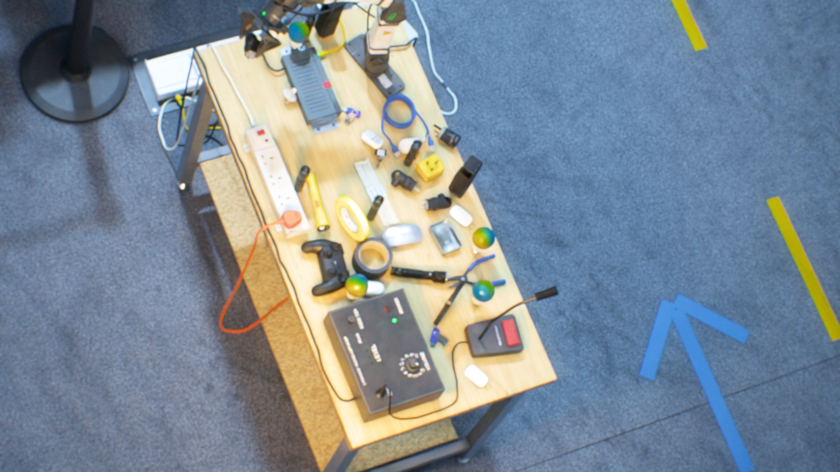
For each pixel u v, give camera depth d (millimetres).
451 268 5946
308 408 6404
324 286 5801
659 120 7240
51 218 6651
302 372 6443
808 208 7233
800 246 7171
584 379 6824
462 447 6472
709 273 7061
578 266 6970
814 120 7370
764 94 7367
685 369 6911
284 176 5906
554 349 6842
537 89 7185
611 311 6934
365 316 5746
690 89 7311
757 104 7346
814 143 7335
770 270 7113
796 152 7306
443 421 6478
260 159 5910
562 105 7183
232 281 6699
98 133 6792
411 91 6128
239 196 6616
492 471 6643
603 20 7342
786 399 6947
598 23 7333
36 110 6777
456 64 7157
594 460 6727
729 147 7258
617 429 6783
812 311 7089
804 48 7473
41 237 6620
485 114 7108
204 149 6848
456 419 6683
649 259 7034
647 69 7305
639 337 6920
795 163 7289
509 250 6940
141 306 6605
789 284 7108
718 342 6973
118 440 6429
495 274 5967
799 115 7365
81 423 6425
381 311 5761
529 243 6964
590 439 6751
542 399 6768
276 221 5833
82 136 6777
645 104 7252
